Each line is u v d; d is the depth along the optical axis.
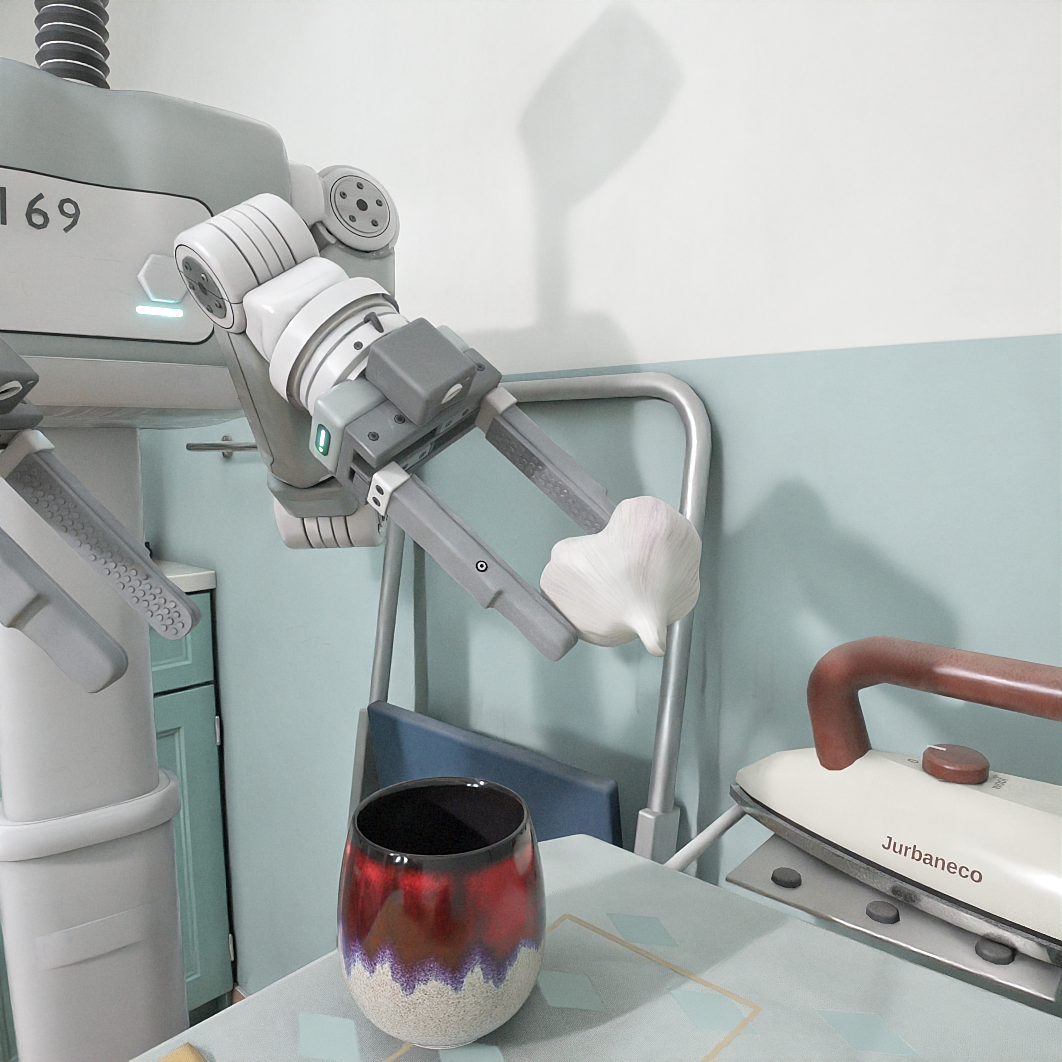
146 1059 0.293
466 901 0.279
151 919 0.673
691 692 0.749
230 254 0.344
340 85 1.035
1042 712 0.392
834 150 0.620
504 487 0.891
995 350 0.555
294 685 1.228
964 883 0.390
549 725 0.875
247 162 0.492
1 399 0.290
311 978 0.343
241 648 1.334
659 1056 0.298
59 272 0.436
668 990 0.336
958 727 0.592
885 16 0.584
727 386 0.699
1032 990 0.348
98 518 0.324
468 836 0.355
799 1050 0.300
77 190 0.437
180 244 0.349
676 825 0.703
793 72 0.635
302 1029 0.311
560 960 0.358
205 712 1.376
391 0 0.955
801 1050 0.300
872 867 0.432
